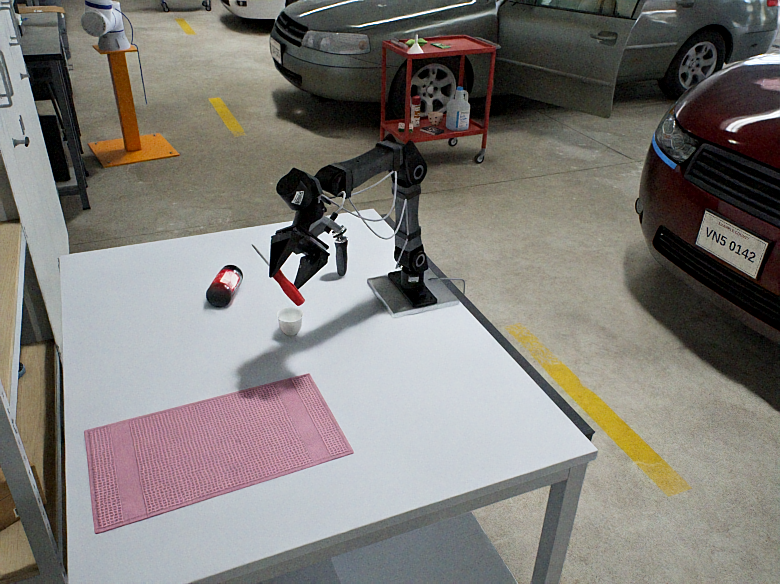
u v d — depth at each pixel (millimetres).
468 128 4977
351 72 5221
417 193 1763
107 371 1636
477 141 5462
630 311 3378
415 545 1891
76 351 1699
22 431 1745
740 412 2760
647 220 3199
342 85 5290
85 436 1446
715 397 2835
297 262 2111
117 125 5543
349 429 1487
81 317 1826
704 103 3064
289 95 6417
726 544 2213
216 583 1191
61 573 1434
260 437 1456
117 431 1461
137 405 1536
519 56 5374
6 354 1363
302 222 1499
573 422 1531
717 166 2830
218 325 1810
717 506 2345
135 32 8544
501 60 5501
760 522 2293
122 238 3888
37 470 1636
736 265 2694
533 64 5311
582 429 1512
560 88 5236
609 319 3311
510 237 4032
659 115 6173
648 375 2947
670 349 3114
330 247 2201
